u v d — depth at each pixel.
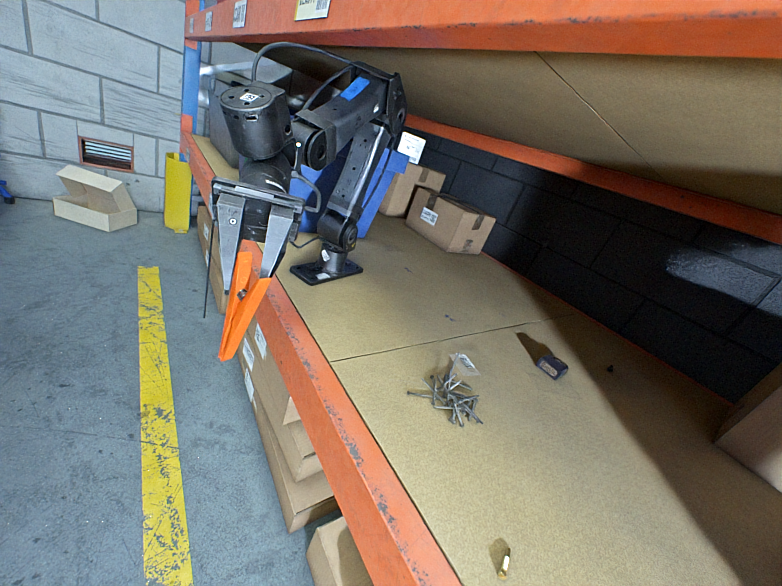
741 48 0.143
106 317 1.100
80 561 0.585
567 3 0.173
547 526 0.361
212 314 1.293
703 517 0.455
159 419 0.856
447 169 1.881
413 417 0.439
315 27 0.413
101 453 0.744
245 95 0.348
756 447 0.597
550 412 0.555
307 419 0.447
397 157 0.913
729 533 0.445
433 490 0.354
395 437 0.399
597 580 0.327
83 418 0.796
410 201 1.520
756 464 0.597
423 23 0.260
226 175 1.184
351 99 0.520
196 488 0.745
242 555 0.668
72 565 0.577
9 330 0.938
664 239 1.113
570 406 0.592
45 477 0.672
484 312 0.852
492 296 0.985
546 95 0.535
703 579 0.368
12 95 1.395
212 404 0.946
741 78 0.281
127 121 1.643
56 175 1.603
